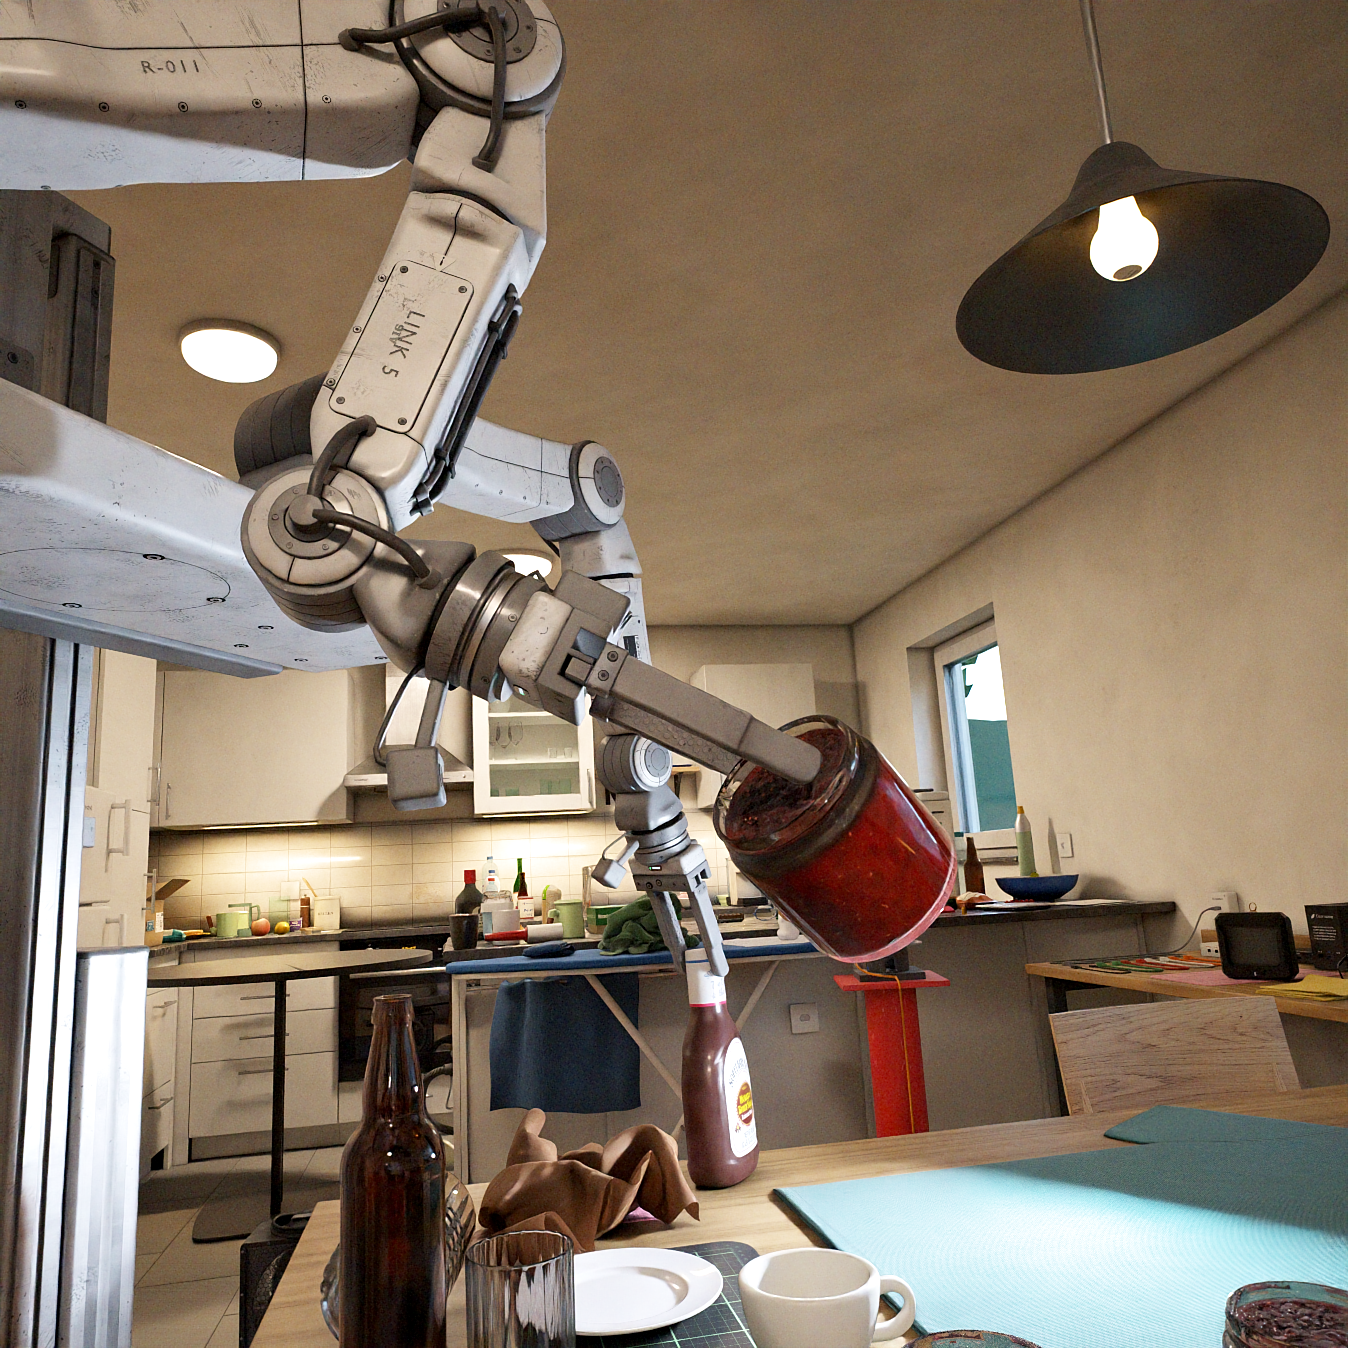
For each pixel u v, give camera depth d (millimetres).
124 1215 709
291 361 2692
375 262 2289
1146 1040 1673
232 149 519
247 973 3259
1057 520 3915
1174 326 1098
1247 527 2972
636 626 1094
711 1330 728
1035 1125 1240
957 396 3113
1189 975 2494
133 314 2438
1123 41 1781
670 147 1979
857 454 3510
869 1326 644
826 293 2513
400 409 496
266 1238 2372
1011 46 1779
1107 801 3636
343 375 498
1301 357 2773
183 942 4467
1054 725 3954
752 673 5439
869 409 3168
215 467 3325
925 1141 1196
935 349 2819
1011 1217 915
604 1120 3000
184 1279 2967
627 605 487
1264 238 972
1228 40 1792
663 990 3108
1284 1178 980
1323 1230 844
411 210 529
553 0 1634
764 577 4924
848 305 2573
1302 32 1784
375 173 573
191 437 3100
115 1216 703
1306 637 2770
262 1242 2351
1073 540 3814
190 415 2960
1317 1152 1055
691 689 450
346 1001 4494
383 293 514
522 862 5340
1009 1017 3307
